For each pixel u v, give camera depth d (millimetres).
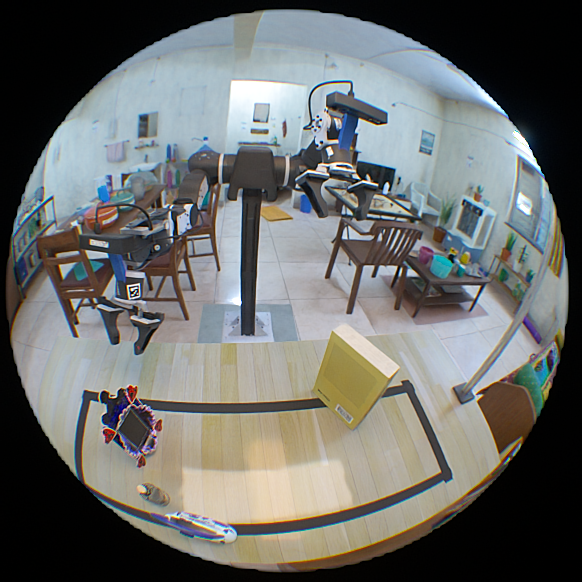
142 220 412
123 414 313
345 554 418
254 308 1032
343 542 266
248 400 526
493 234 2871
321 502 349
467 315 2215
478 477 327
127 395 342
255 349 650
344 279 2497
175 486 336
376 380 391
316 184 412
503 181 2438
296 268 2566
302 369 613
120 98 2374
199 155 668
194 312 1893
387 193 3954
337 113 409
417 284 2293
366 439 466
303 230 3385
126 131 2797
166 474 352
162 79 2423
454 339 1915
